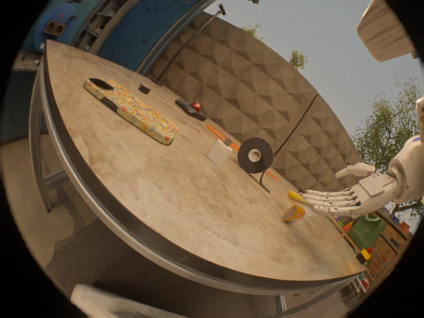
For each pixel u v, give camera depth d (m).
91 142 0.068
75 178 0.071
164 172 0.108
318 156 1.642
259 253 0.083
